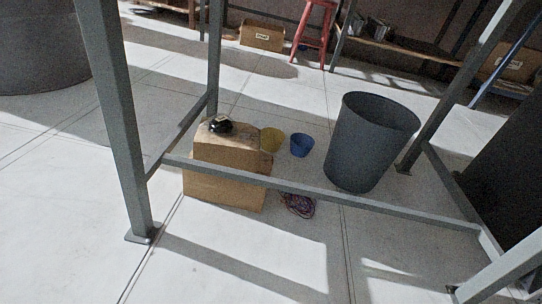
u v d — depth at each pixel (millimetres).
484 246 639
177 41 1847
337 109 1485
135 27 1901
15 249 556
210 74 938
